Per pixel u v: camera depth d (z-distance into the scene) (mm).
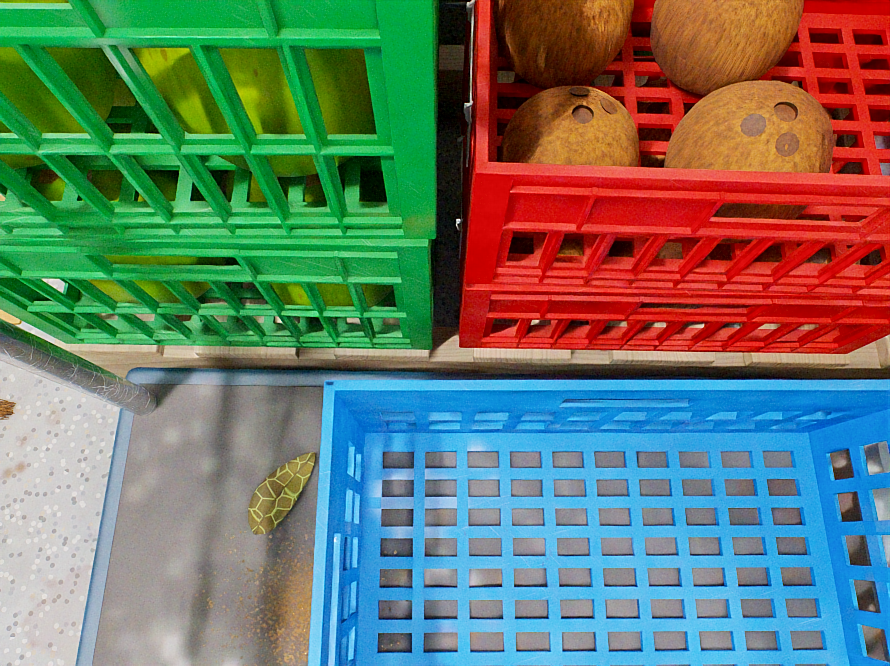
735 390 439
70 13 255
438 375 639
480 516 593
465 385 437
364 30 263
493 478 597
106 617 564
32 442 777
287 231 426
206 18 258
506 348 673
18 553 738
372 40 263
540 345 670
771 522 588
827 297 521
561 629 558
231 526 588
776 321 582
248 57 307
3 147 338
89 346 670
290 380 634
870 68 635
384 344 668
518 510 595
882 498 625
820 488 594
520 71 533
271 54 308
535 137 438
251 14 256
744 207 441
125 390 562
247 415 620
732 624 561
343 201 397
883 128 561
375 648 552
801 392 445
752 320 582
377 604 563
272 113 337
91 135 324
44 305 573
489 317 581
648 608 564
